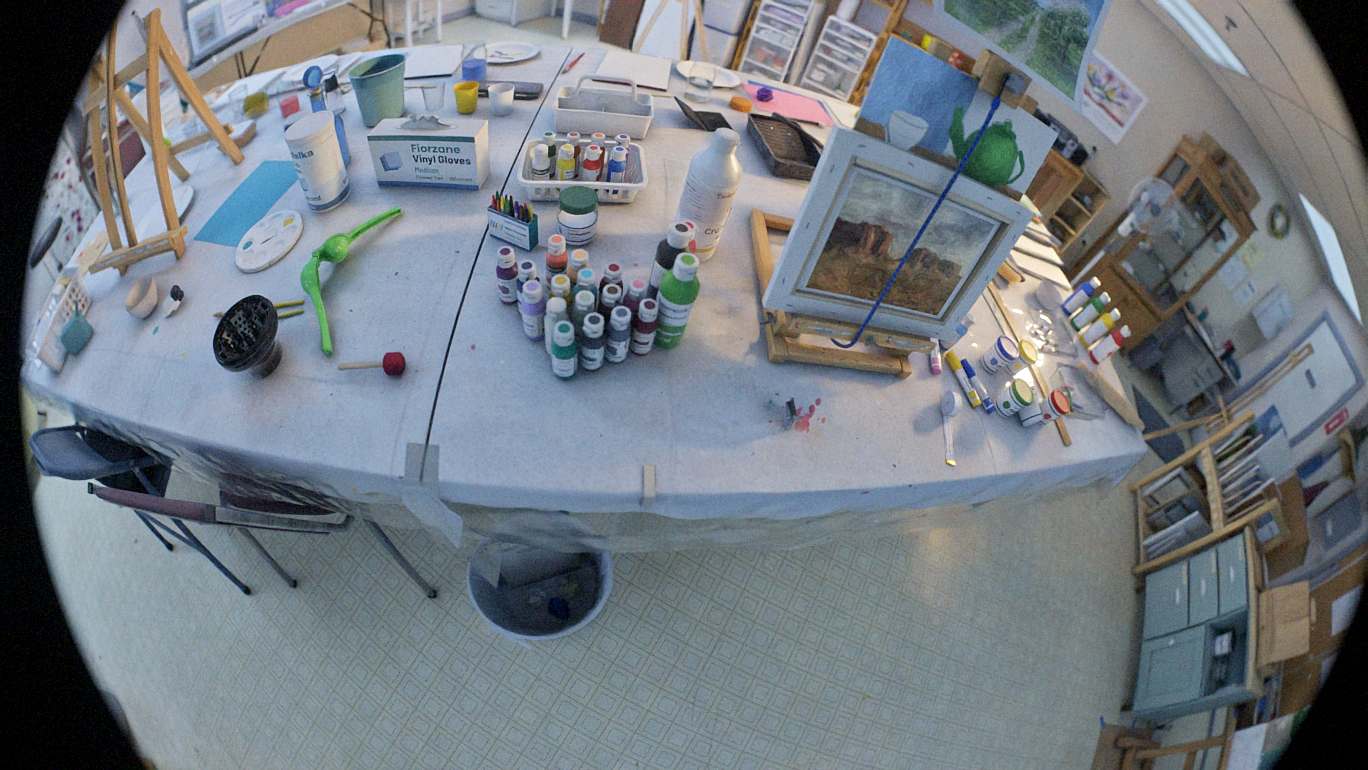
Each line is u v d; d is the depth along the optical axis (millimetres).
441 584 973
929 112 445
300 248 588
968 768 947
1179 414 2746
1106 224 2518
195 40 846
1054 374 956
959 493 719
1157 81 1541
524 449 539
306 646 722
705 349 698
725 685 1025
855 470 649
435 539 1031
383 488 481
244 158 661
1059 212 2456
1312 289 1203
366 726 674
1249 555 821
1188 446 2522
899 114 449
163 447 367
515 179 809
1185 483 2189
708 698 995
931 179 498
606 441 576
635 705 942
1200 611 970
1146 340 2640
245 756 402
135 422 304
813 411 686
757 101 1300
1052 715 1082
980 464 721
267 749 468
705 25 2722
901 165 484
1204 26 746
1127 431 953
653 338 635
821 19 2662
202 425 376
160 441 348
